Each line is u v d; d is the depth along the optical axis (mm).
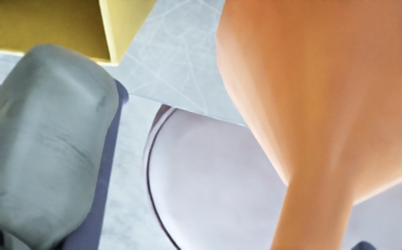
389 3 292
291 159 289
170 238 858
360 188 286
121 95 94
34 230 67
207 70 403
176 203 802
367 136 284
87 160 78
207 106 419
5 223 66
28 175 72
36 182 72
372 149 285
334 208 270
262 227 782
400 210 713
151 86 422
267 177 735
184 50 399
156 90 422
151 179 805
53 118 81
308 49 295
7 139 75
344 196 276
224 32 339
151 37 400
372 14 292
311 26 297
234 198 767
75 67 89
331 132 283
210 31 387
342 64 289
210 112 421
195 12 382
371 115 285
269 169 728
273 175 731
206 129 724
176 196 796
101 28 369
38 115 80
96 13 378
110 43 342
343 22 293
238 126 710
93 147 81
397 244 742
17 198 69
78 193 74
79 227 72
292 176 286
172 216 819
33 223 67
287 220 267
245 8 322
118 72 422
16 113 79
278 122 298
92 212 75
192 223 814
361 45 289
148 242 2205
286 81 297
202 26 386
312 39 295
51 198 71
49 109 82
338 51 290
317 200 270
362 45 289
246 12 321
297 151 287
